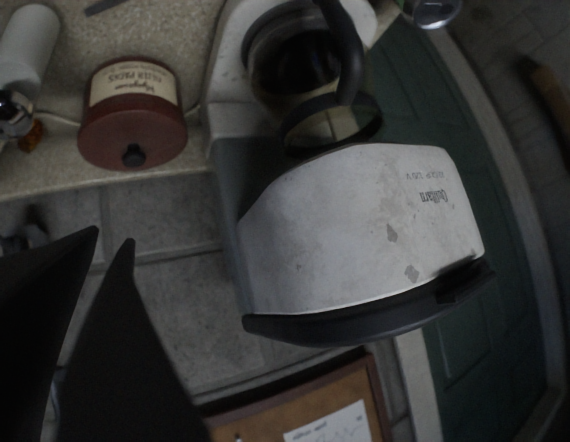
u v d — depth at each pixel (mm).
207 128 344
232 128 339
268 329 240
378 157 166
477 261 189
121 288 56
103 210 372
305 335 179
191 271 400
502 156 1011
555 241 1014
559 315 864
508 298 823
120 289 55
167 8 223
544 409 732
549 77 788
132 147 295
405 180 169
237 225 282
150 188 406
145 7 211
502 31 1011
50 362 55
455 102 1057
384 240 153
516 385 742
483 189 924
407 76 923
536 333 871
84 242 69
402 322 149
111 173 367
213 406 353
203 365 367
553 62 838
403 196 163
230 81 316
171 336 362
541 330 898
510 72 1053
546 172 1014
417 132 830
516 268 898
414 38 1094
